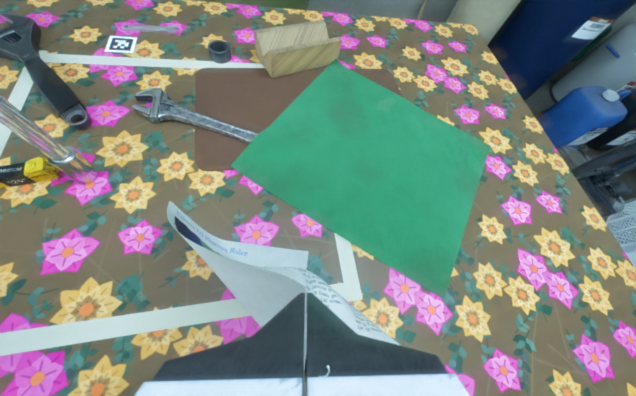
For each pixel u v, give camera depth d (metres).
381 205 0.413
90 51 0.464
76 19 0.494
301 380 0.059
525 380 0.331
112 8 0.524
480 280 0.383
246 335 0.305
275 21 0.591
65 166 0.314
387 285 0.358
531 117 0.580
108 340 0.282
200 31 0.535
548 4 1.172
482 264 0.395
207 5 0.578
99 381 0.266
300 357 0.068
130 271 0.316
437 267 0.380
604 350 0.365
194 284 0.320
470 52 0.663
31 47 0.424
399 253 0.381
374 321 0.334
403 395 0.056
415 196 0.431
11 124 0.253
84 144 0.381
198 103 0.444
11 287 0.290
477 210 0.440
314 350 0.072
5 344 0.267
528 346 0.351
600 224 0.469
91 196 0.349
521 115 0.578
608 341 0.372
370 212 0.404
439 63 0.619
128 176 0.370
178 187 0.374
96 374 0.268
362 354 0.070
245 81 0.485
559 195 0.486
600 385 0.342
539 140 0.549
